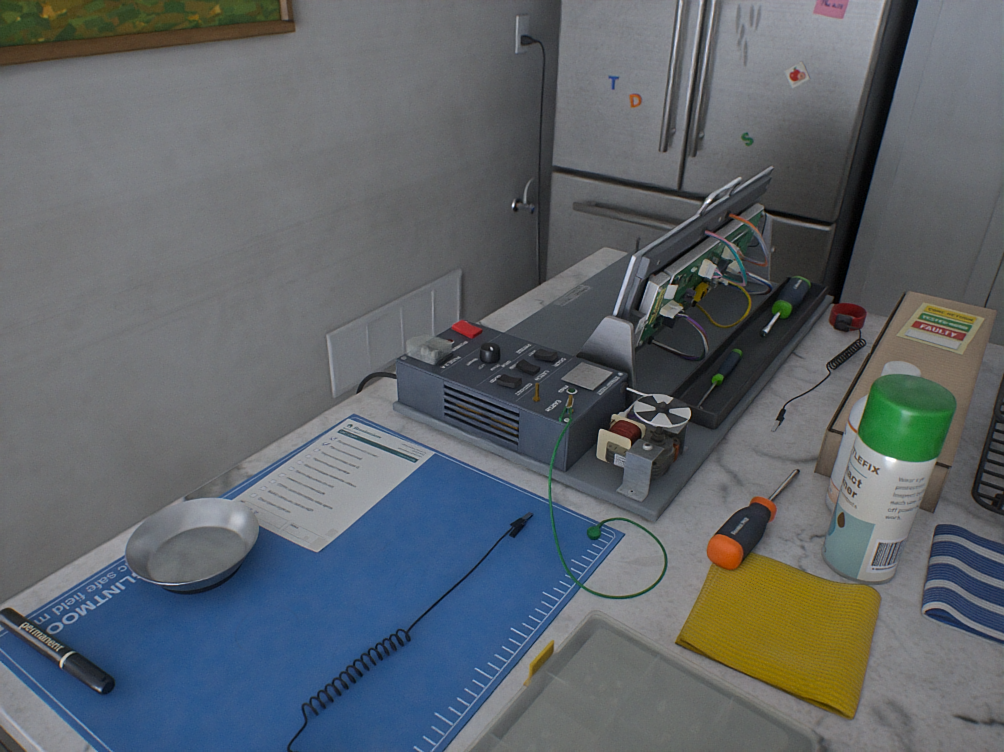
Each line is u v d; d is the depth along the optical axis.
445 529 0.756
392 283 2.513
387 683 0.603
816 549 0.746
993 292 2.192
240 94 1.840
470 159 2.653
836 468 0.773
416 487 0.811
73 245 1.622
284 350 2.209
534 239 3.170
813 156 2.105
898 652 0.641
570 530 0.759
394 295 2.539
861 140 2.120
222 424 2.104
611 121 2.398
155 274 1.799
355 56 2.095
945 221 2.196
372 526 0.758
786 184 2.175
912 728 0.580
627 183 2.481
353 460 0.848
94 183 1.619
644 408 0.781
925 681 0.617
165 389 1.918
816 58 2.005
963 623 0.658
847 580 0.711
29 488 1.705
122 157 1.651
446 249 2.697
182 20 1.656
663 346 1.023
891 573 0.707
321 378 2.372
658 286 0.895
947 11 2.000
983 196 2.119
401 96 2.286
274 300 2.122
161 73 1.665
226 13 1.735
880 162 2.222
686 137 2.293
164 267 1.813
